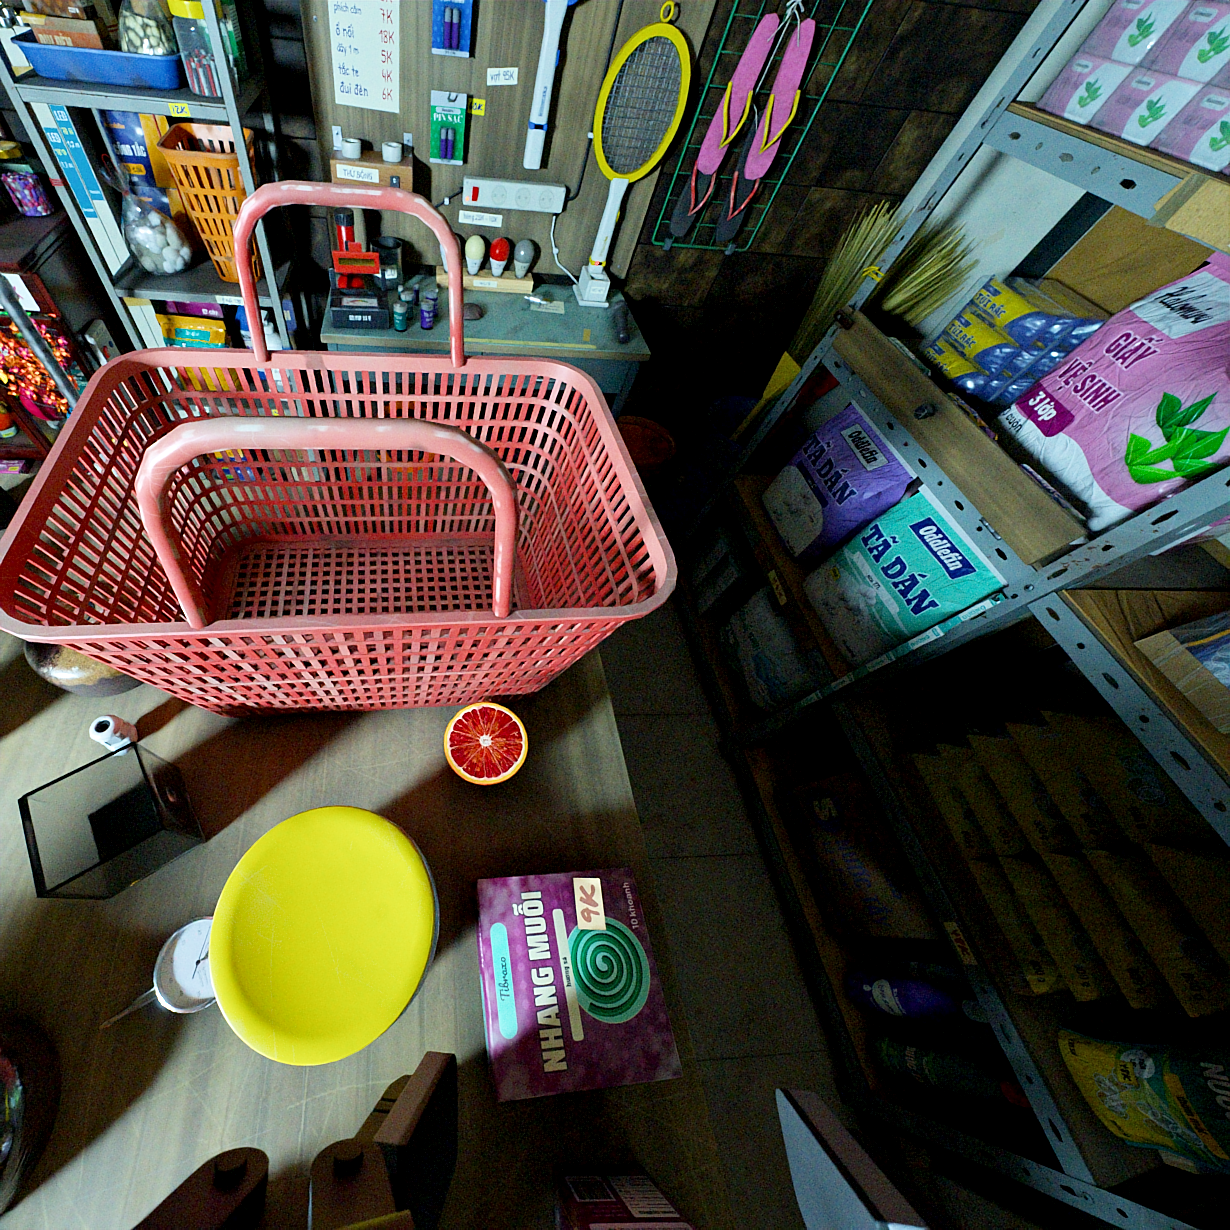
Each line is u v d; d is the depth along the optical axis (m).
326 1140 0.300
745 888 1.306
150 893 0.364
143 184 1.129
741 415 1.753
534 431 1.880
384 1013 0.219
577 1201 0.264
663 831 1.370
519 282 1.350
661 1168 0.305
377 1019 0.217
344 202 0.306
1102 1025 0.760
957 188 1.168
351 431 0.172
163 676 0.321
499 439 1.717
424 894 0.246
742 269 1.422
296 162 1.179
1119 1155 0.692
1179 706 0.617
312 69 1.036
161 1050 0.317
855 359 1.040
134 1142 0.293
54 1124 0.295
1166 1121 0.641
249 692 0.369
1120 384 0.757
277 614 0.502
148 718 0.436
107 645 0.269
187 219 1.191
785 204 1.292
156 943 0.347
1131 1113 0.672
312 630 0.260
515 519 0.214
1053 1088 0.728
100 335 1.302
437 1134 0.096
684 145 1.182
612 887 0.353
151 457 0.173
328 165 1.170
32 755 0.411
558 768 0.441
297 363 0.407
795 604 1.217
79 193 1.146
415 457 0.489
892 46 1.057
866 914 1.070
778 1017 1.156
